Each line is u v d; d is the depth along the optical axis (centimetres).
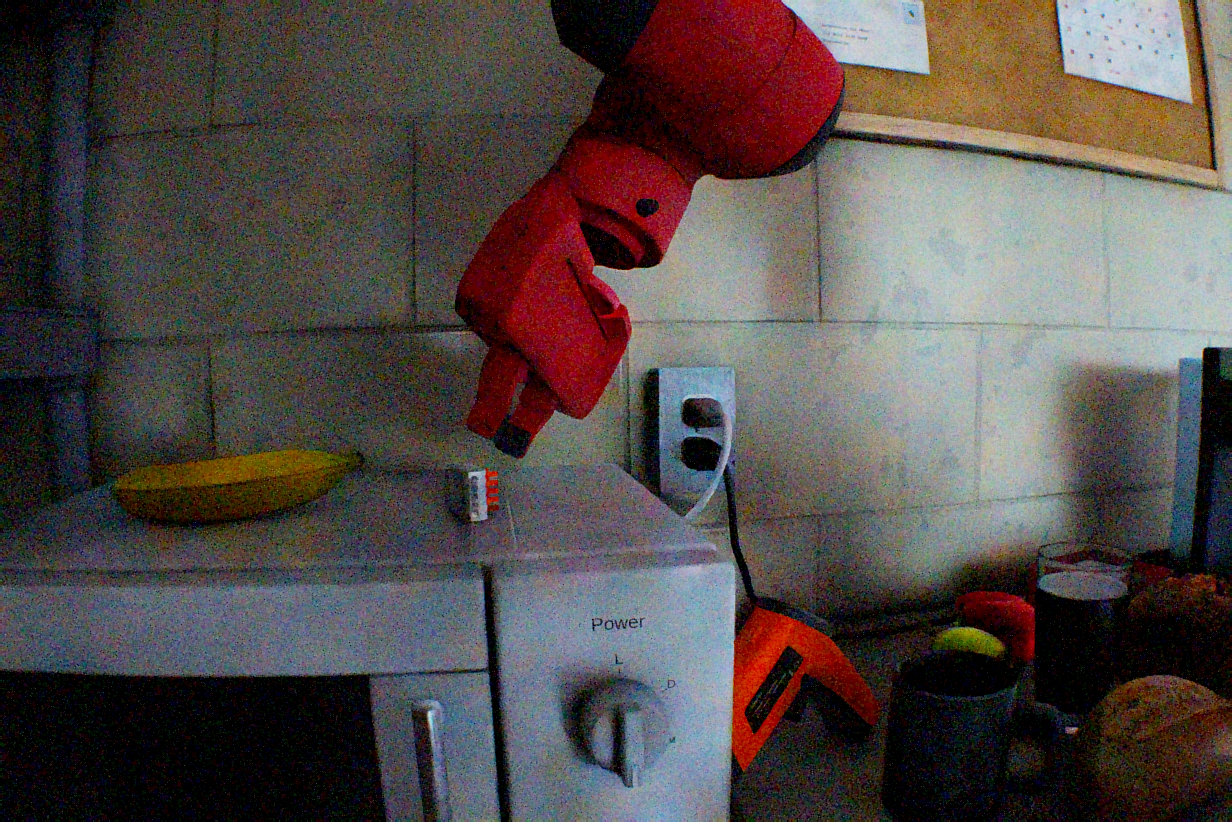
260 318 70.3
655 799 35.9
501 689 34.2
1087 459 88.4
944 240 82.2
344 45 69.2
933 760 42.7
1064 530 88.6
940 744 42.4
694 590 35.3
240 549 37.4
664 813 36.1
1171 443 91.1
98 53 64.4
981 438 85.1
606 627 34.7
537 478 59.5
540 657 34.3
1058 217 84.8
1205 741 38.3
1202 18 84.8
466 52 71.5
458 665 33.7
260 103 68.3
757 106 39.6
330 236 70.8
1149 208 87.5
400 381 73.3
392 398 73.3
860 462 82.5
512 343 40.3
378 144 70.8
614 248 48.0
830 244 79.8
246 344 70.2
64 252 61.1
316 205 70.3
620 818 35.7
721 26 36.6
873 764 52.4
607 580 34.5
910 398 83.0
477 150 72.6
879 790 48.9
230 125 67.9
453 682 33.7
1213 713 39.6
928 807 42.9
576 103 73.9
